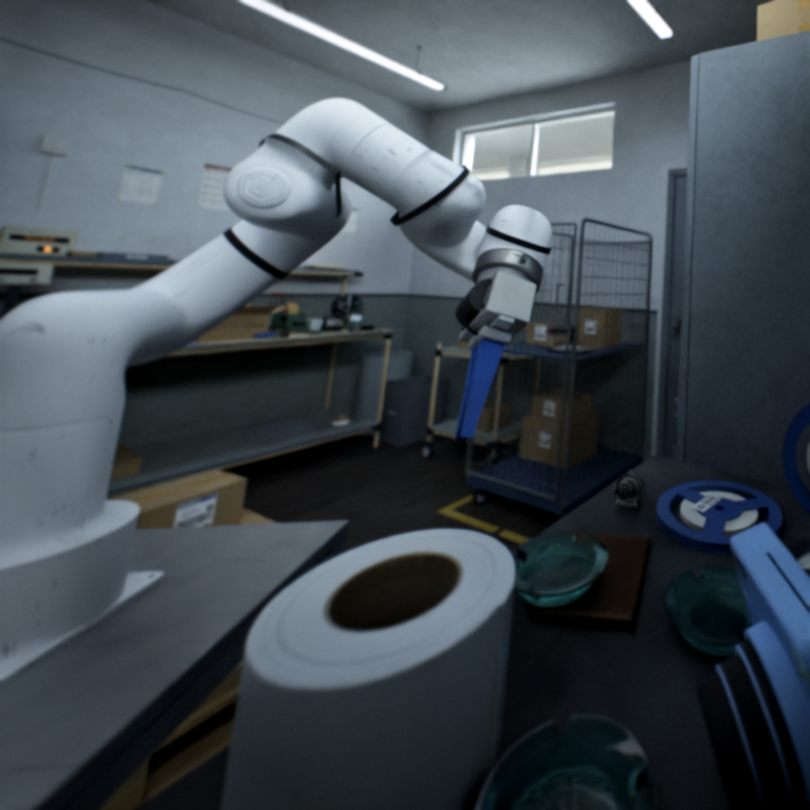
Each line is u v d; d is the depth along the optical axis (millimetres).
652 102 3270
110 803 984
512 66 3366
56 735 289
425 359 3934
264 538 510
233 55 3077
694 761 301
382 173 480
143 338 431
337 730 232
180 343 490
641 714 333
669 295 2987
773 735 265
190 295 498
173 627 379
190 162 2875
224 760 290
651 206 3152
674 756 304
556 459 2662
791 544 563
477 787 277
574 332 2291
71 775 267
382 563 334
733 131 925
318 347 3495
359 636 265
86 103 2506
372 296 3868
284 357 3298
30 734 289
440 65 3396
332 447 3218
